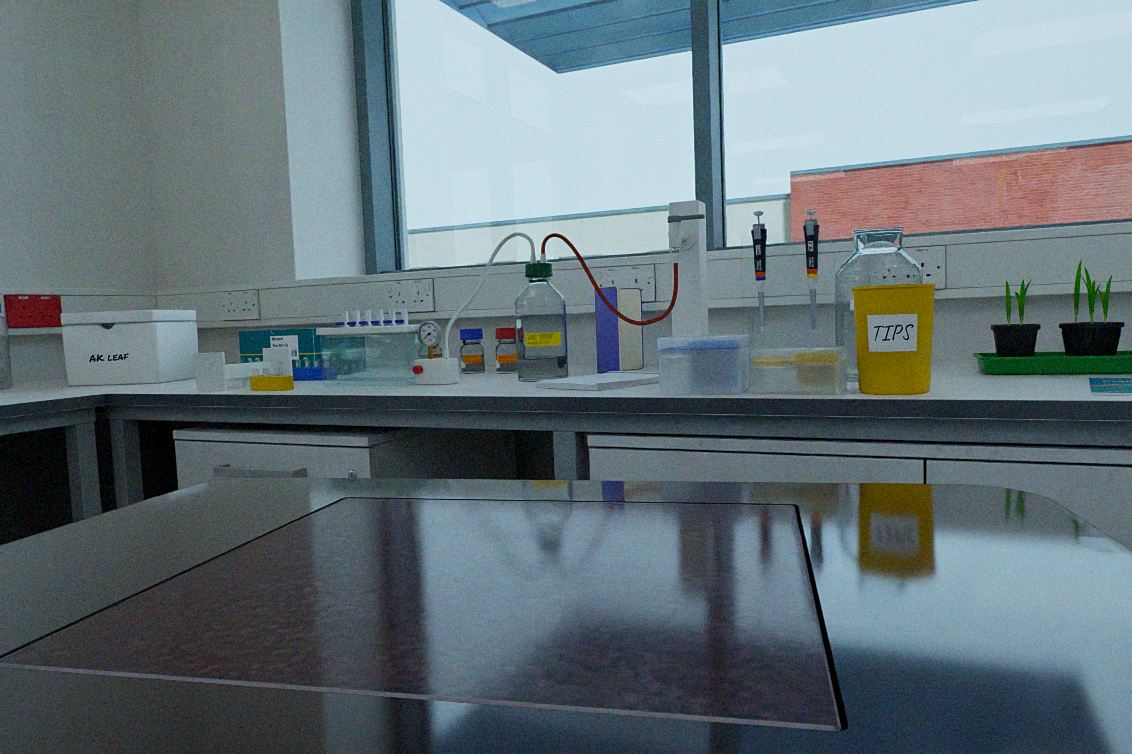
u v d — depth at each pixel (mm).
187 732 358
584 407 1233
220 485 922
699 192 2223
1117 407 950
